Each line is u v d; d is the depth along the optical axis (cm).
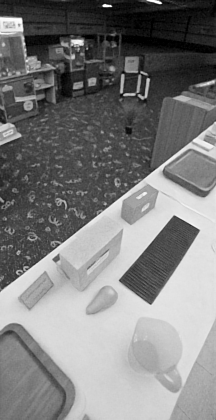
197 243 91.6
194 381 124.7
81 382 52.3
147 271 79.6
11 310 65.8
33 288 66.5
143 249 88.3
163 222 100.1
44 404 48.0
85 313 67.5
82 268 64.2
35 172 289.9
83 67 513.5
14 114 401.0
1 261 185.5
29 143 351.0
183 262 84.2
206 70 1189.9
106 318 66.7
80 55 486.2
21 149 335.3
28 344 56.9
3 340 58.0
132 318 67.0
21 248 198.2
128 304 70.7
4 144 202.2
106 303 66.6
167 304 71.0
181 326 65.2
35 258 191.4
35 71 413.5
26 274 76.4
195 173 125.9
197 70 1139.9
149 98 582.3
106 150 342.8
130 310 69.1
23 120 426.0
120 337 62.2
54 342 59.7
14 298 69.0
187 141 246.2
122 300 71.7
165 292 74.4
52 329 62.7
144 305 70.6
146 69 808.7
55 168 298.9
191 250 88.8
